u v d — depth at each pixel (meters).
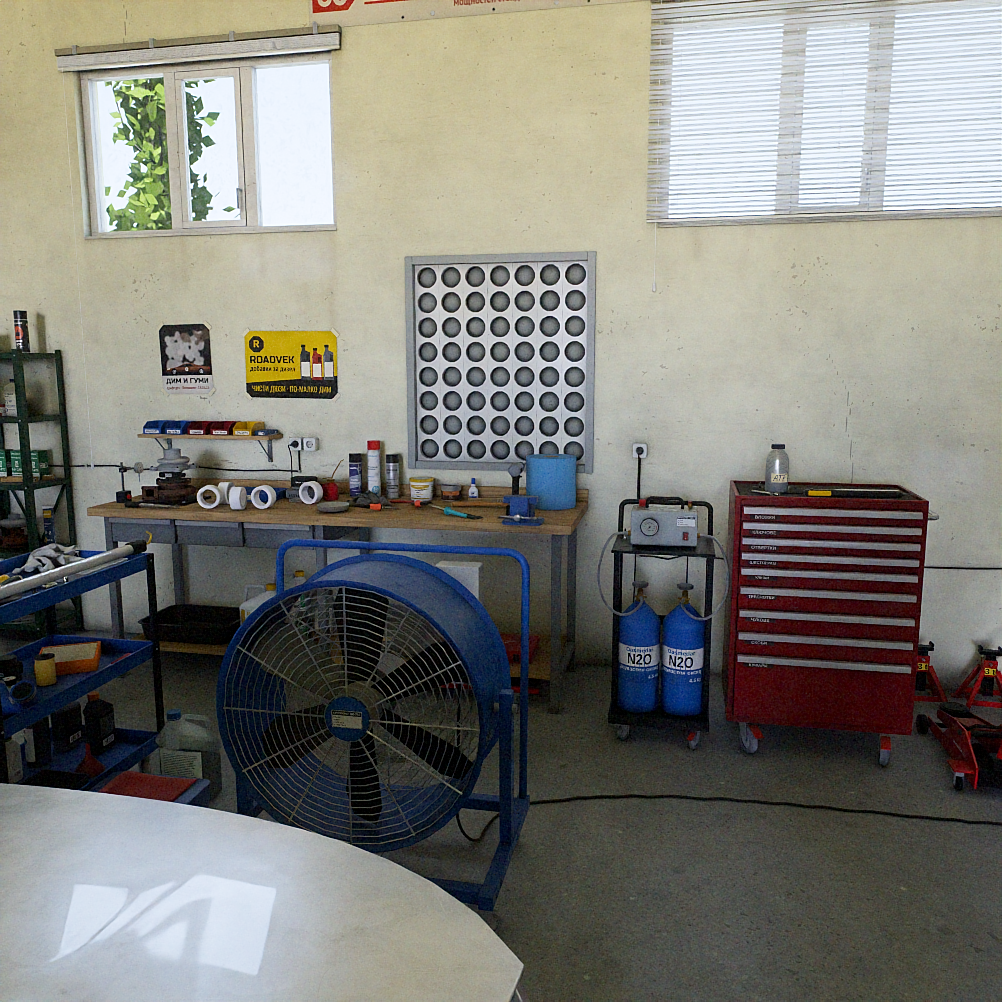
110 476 4.850
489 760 3.367
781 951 2.272
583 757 3.391
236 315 4.546
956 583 4.001
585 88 4.012
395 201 4.278
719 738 3.561
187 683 4.183
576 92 4.023
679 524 3.371
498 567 4.454
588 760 3.366
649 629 3.507
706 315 4.052
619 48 3.955
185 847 1.152
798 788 3.141
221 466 4.697
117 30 4.444
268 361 4.543
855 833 2.841
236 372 4.595
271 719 2.710
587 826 2.886
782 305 3.976
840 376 3.970
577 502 4.240
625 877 2.600
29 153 4.653
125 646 3.193
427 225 4.263
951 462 3.927
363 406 4.475
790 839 2.805
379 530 4.561
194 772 3.016
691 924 2.382
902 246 3.835
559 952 2.269
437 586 2.547
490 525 3.703
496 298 4.288
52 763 3.080
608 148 4.031
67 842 1.145
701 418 4.128
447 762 2.482
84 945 0.904
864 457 4.002
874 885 2.558
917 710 3.844
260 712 2.455
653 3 3.896
